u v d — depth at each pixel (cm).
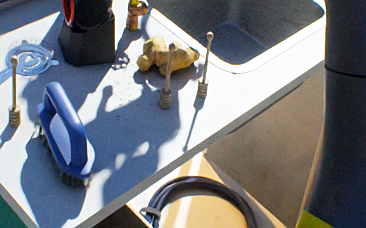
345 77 62.0
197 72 129.2
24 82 119.6
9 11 134.7
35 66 123.1
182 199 191.4
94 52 125.0
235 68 131.7
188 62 126.3
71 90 119.9
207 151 227.3
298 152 197.3
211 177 199.5
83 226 99.6
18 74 120.9
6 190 101.3
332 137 64.5
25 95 117.1
